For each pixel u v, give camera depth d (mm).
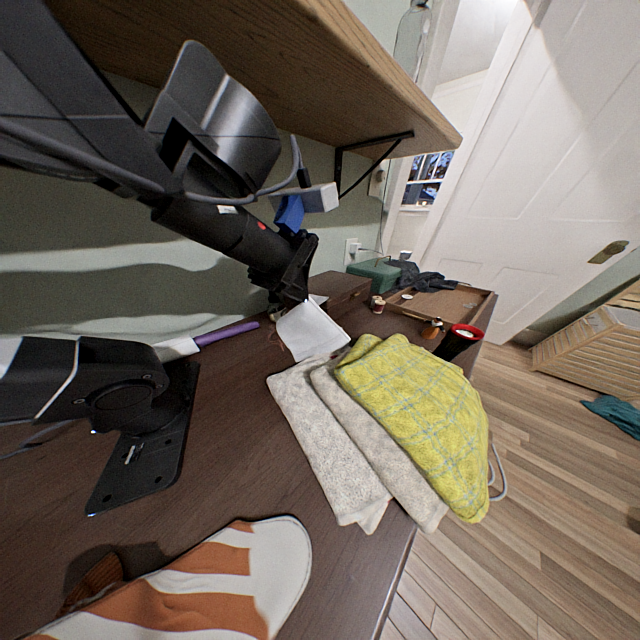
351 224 575
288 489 173
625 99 678
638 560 569
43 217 199
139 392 157
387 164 539
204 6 120
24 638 93
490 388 1116
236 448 203
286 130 308
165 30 137
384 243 775
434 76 460
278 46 149
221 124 110
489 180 1015
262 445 205
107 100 71
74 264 232
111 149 79
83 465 188
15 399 112
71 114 70
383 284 546
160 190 93
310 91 206
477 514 142
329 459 174
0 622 117
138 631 104
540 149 854
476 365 1281
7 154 71
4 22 56
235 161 121
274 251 181
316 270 579
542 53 732
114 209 230
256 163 130
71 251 225
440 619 485
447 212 1242
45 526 152
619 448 837
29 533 149
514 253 1107
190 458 194
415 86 221
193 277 338
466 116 2182
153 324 334
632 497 694
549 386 1131
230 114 110
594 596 515
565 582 535
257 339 372
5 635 113
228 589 125
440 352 260
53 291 232
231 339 372
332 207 185
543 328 1346
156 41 146
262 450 201
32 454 197
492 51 1709
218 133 111
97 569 130
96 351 162
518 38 758
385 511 161
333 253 592
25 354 120
